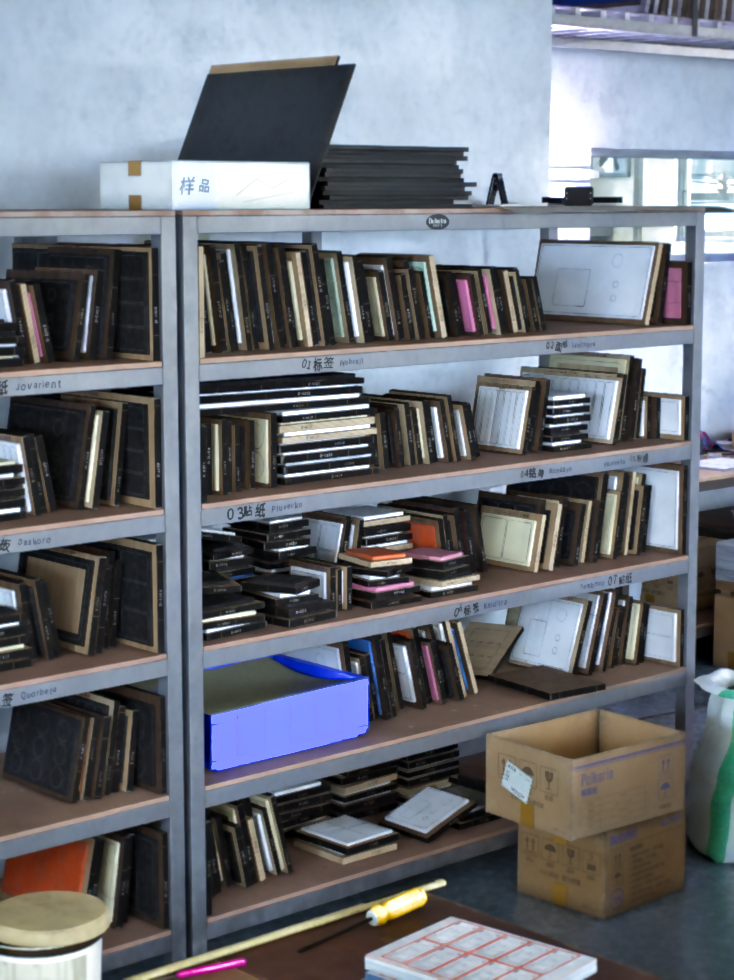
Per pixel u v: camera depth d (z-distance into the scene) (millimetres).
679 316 5638
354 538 5297
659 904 5234
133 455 4477
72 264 4532
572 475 5356
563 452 5429
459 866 5533
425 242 5996
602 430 5594
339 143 5727
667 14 7409
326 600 4874
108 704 4536
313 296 4805
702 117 8724
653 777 5165
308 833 5147
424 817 5277
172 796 4548
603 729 5454
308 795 5276
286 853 4949
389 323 5003
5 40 4958
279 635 4715
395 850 5145
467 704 5355
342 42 5694
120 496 4543
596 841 5112
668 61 8532
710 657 8039
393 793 5495
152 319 4386
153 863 4575
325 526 5294
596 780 5028
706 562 8184
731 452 8566
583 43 8091
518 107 6202
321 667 5115
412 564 5195
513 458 5306
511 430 5383
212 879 4793
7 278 4590
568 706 5441
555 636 5695
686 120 8654
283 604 4784
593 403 5629
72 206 5142
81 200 5159
